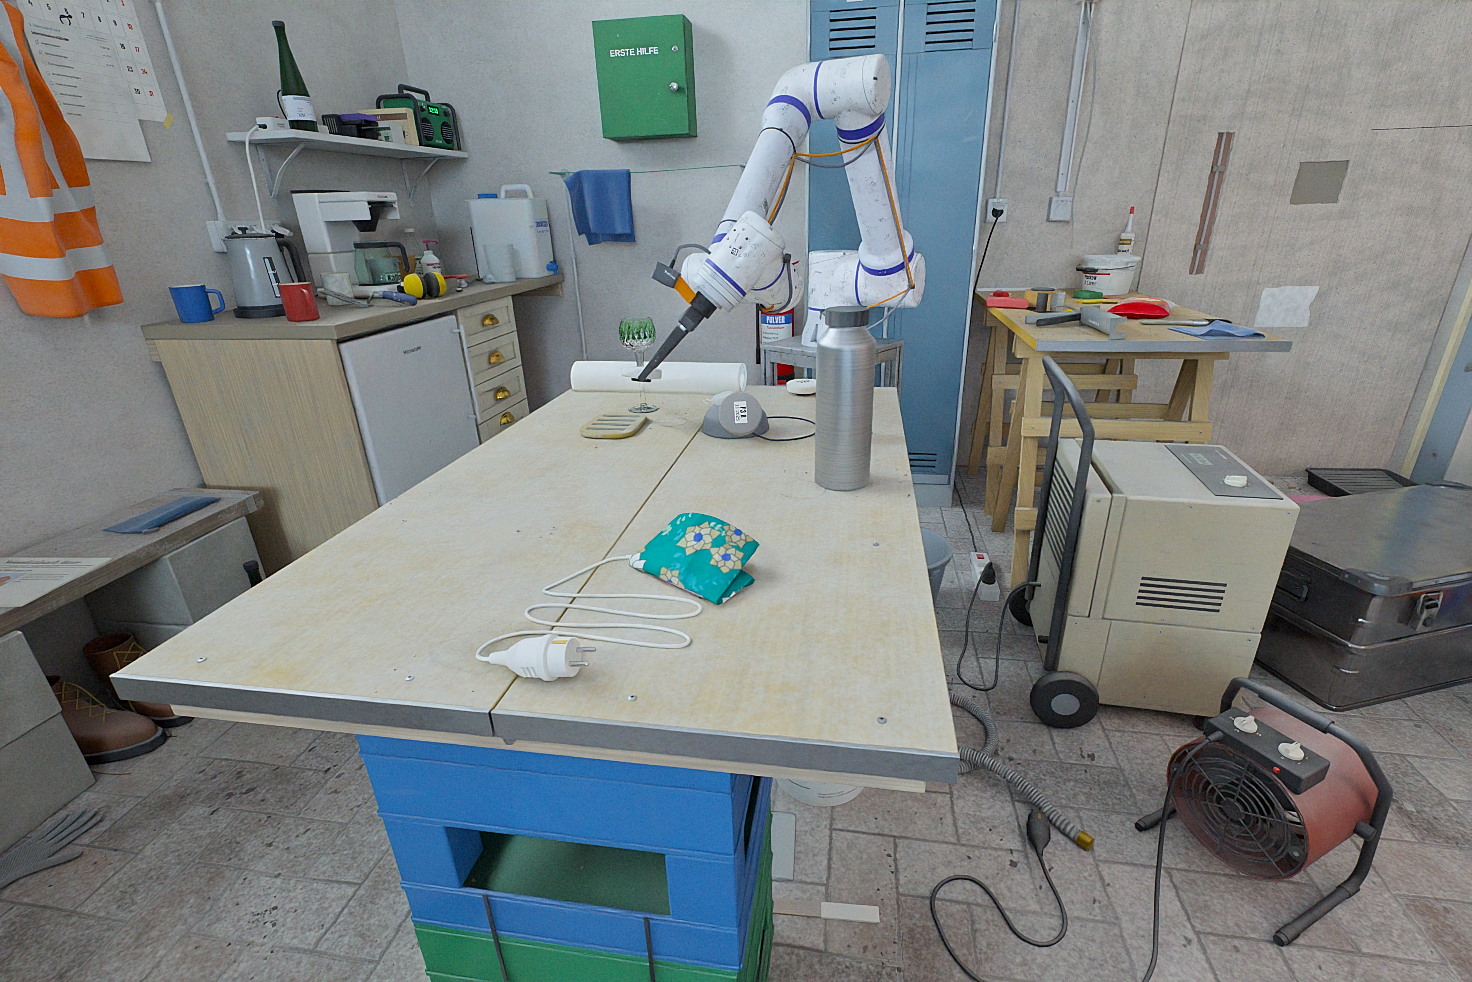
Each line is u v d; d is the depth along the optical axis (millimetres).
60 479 1705
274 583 826
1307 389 2821
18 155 1506
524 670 627
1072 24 2493
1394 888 1207
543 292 3171
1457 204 2502
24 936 1194
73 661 1749
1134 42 2484
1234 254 2677
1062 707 1567
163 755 1593
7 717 1348
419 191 3036
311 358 1828
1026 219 2761
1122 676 1541
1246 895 1202
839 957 1122
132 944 1176
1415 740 1529
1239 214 2623
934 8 2127
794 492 1044
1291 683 1703
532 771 690
